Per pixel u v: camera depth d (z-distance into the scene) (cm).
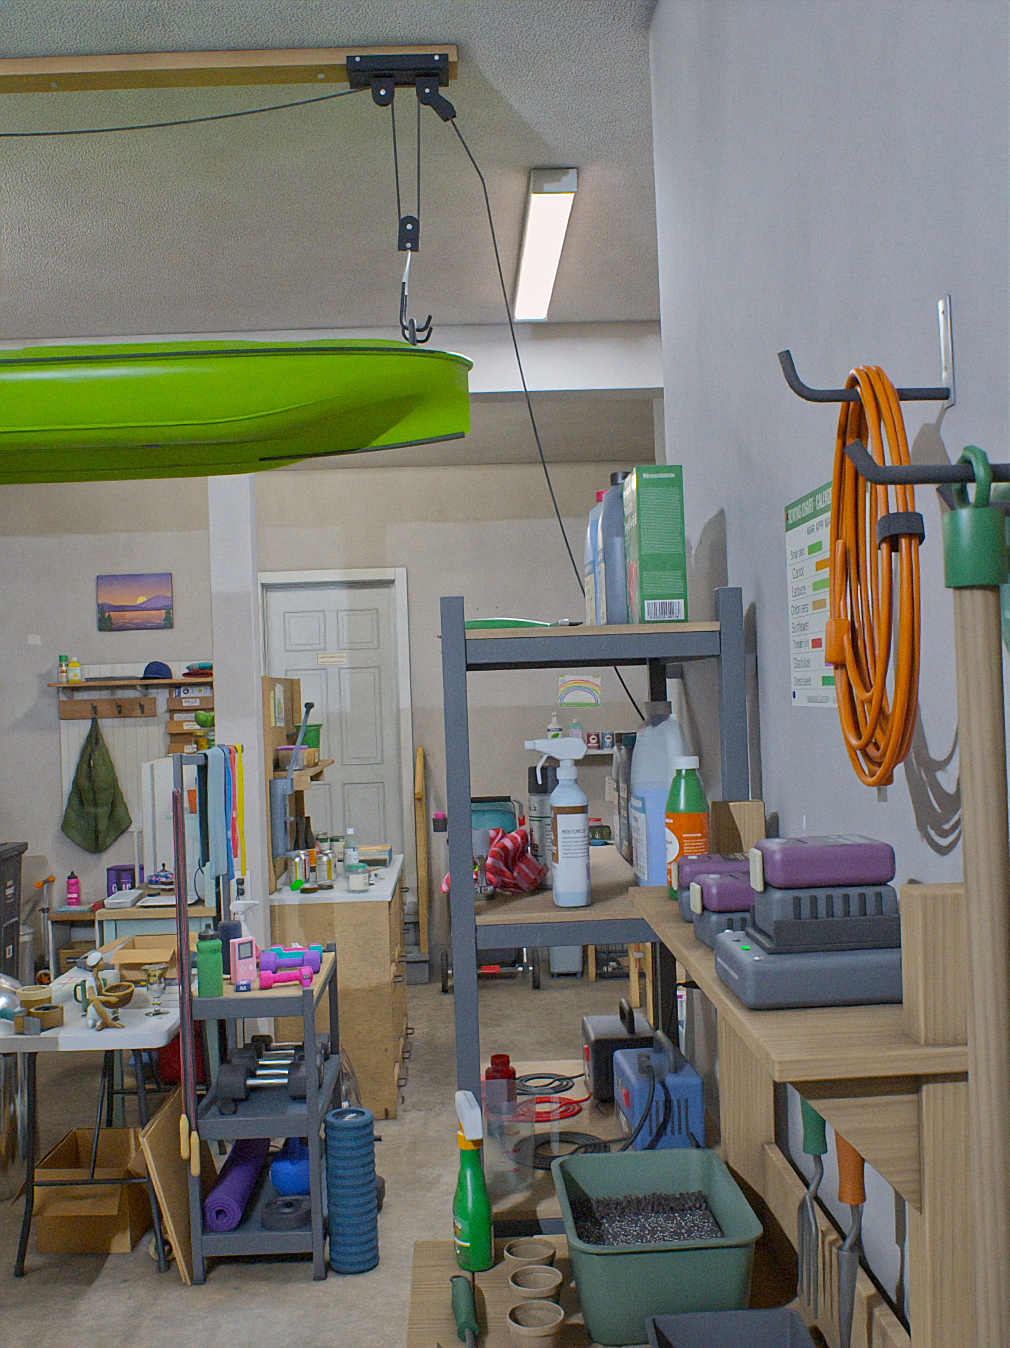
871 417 108.4
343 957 508.2
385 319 480.9
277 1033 506.9
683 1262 150.9
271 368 250.9
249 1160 404.0
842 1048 100.2
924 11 116.5
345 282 435.5
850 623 119.9
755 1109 180.3
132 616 790.1
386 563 798.0
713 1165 176.3
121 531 792.5
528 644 189.6
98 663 791.0
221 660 489.8
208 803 374.2
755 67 180.8
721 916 138.5
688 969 136.6
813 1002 112.4
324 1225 375.8
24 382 245.1
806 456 163.3
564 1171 178.6
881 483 69.9
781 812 183.0
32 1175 378.8
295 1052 408.2
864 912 115.8
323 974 401.7
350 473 797.9
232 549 490.5
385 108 305.1
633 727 802.1
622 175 351.3
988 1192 68.8
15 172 332.1
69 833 780.2
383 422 274.1
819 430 157.0
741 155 191.9
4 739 788.4
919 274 121.2
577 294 458.4
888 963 112.7
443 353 266.4
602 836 764.1
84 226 373.1
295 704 626.8
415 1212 415.2
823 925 115.1
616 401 635.0
